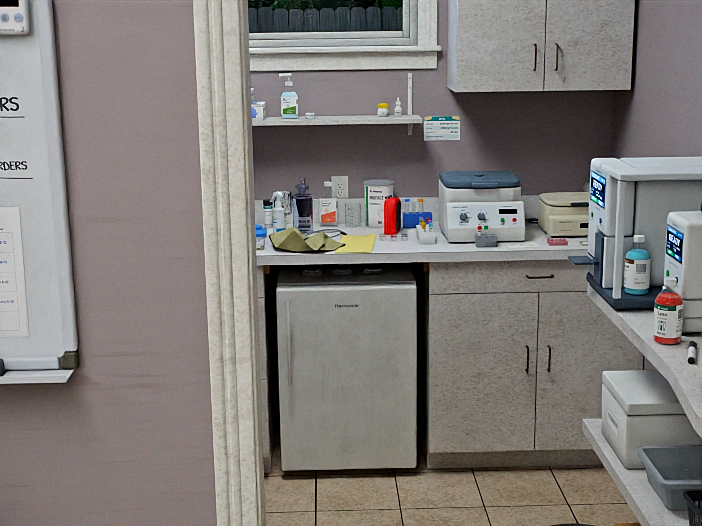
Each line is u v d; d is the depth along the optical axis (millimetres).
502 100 4399
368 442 4105
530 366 4059
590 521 3779
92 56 1651
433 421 4099
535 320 4017
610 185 2979
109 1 1633
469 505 3912
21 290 1721
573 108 4416
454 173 4275
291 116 4270
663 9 3762
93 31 1642
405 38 4371
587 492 4004
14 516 1826
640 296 2962
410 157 4442
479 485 4074
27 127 1661
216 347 1749
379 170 4451
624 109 4269
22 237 1701
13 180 1680
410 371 4043
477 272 3966
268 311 4225
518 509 3876
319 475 4180
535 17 4031
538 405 4097
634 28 4113
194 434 1801
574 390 4087
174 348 1765
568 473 4168
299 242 3908
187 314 1752
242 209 1705
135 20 1640
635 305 2946
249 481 1815
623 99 4281
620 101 4324
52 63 1632
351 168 4445
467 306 3996
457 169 4460
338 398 4059
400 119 4224
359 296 3968
